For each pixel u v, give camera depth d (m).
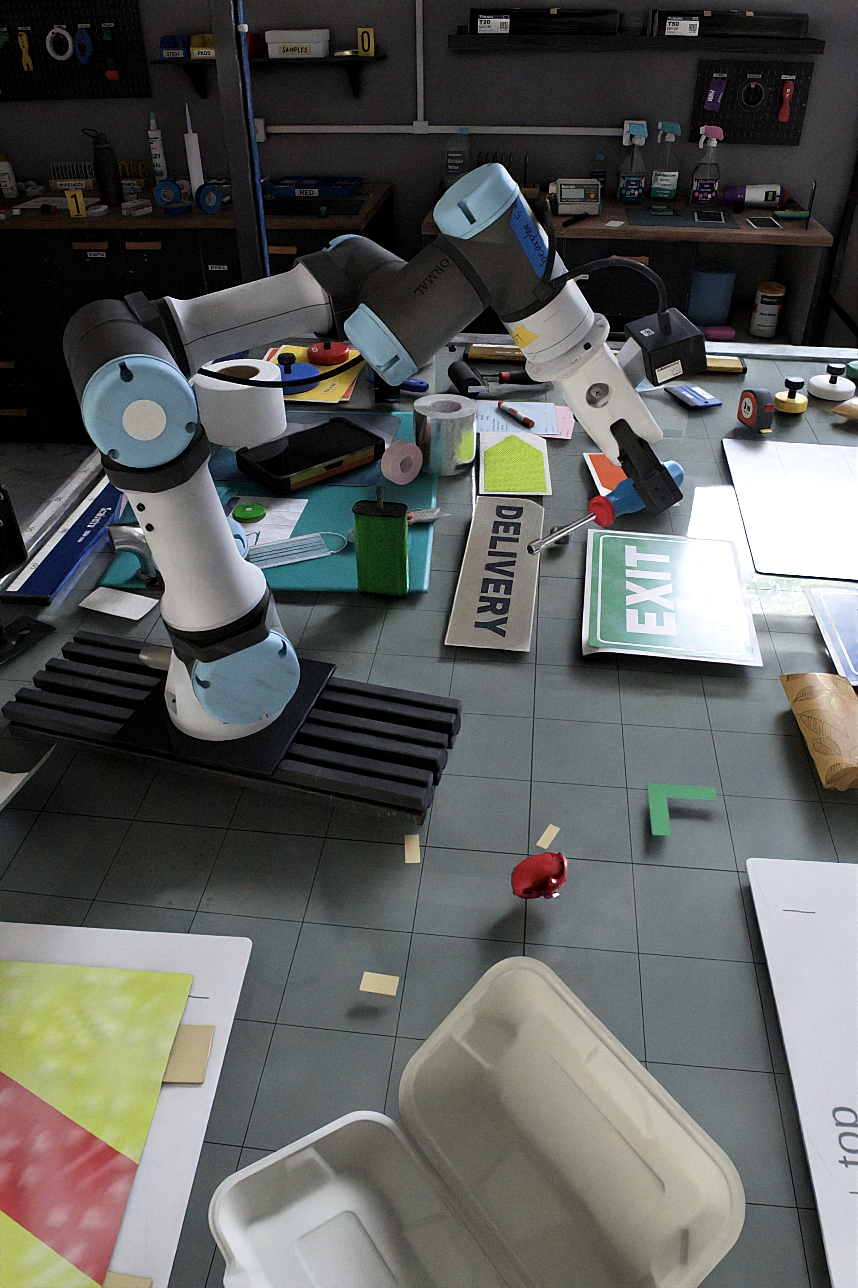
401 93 3.409
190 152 3.293
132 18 3.333
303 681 0.992
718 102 3.263
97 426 0.585
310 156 3.583
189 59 3.253
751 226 3.057
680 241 3.031
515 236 0.635
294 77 3.415
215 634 0.719
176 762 0.935
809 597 1.197
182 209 3.165
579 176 3.516
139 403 0.587
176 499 0.653
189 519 0.666
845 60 3.168
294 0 3.258
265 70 3.411
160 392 0.589
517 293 0.661
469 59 3.314
